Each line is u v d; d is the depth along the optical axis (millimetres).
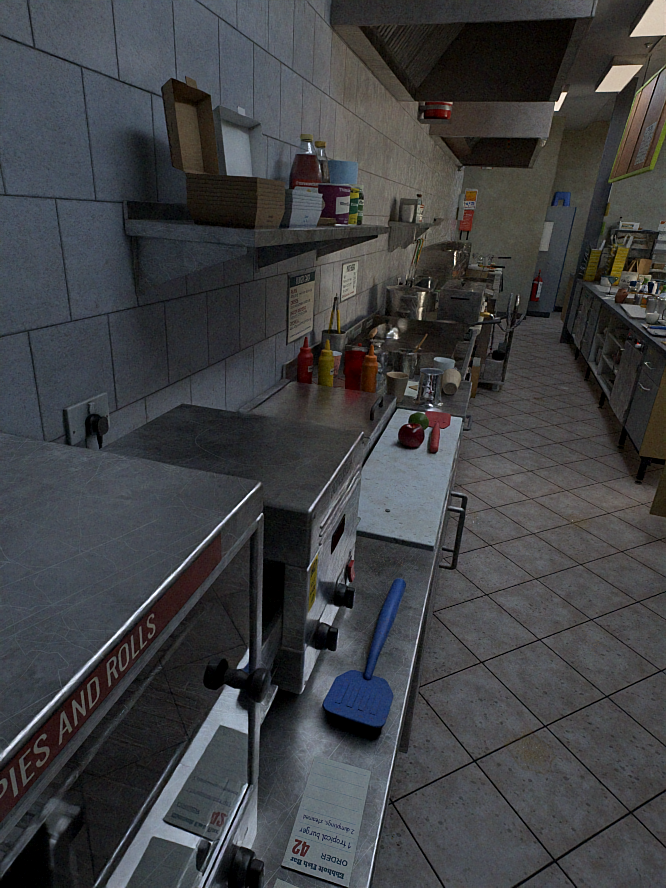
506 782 1692
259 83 1592
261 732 747
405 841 1518
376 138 2972
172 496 417
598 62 5709
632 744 1847
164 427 891
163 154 1213
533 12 1881
